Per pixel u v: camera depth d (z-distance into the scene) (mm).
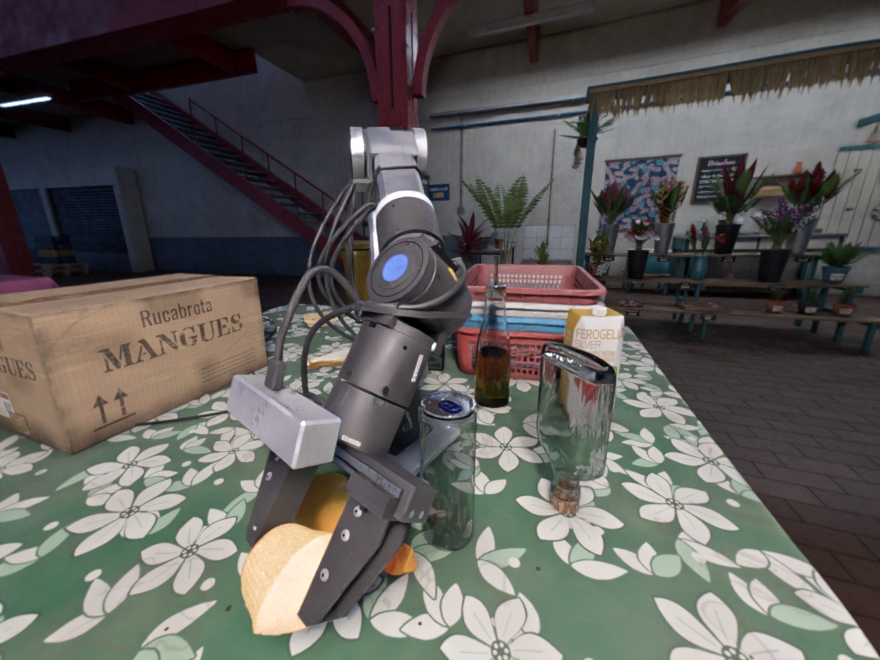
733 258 3670
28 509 451
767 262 3427
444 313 275
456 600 327
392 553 218
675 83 2974
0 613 333
